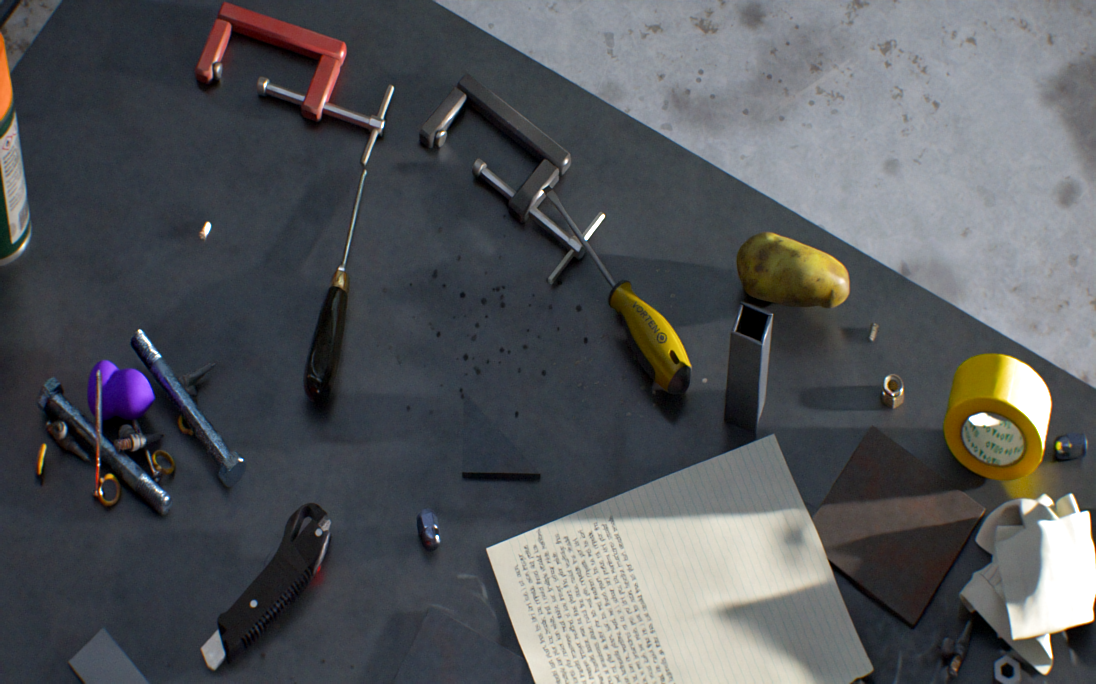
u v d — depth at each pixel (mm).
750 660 2700
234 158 2964
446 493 2782
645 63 4207
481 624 2717
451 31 3044
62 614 2716
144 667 2691
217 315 2874
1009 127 4161
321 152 2969
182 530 2760
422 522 2745
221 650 2689
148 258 2905
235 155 2966
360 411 2824
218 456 2776
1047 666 2701
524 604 2725
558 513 2774
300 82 3010
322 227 2925
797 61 4212
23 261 2901
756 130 4153
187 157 2964
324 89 2988
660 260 2912
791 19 4248
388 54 3029
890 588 2733
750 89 4187
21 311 2874
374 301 2884
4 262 2897
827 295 2842
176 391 2803
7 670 2688
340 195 2944
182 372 2843
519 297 2889
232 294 2886
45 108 2991
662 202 2945
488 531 2763
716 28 4238
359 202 2930
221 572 2739
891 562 2746
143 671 2689
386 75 3016
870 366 2856
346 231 2923
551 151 2955
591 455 2804
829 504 2775
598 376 2847
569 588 2733
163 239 2916
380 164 2963
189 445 2804
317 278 2896
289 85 3008
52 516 2765
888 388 2839
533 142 2960
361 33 3042
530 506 2777
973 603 2708
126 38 3034
